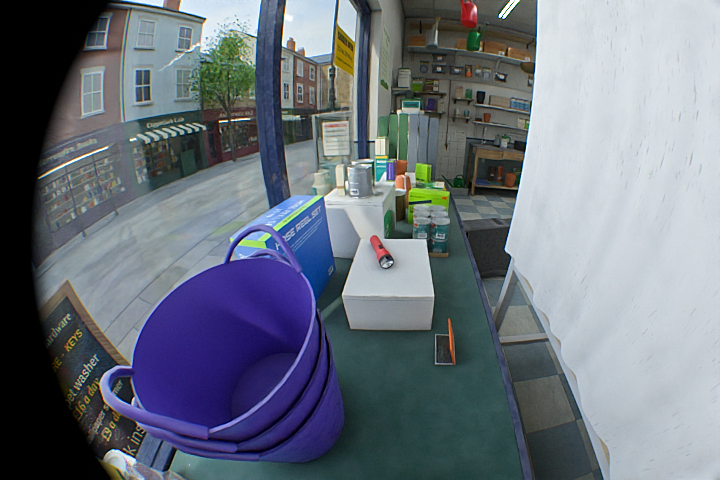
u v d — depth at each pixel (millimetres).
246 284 328
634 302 237
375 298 546
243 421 114
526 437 710
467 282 825
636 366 193
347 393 426
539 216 555
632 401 180
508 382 466
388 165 1477
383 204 815
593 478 438
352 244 889
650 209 209
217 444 93
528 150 595
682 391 112
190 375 195
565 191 446
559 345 429
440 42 2976
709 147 105
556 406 827
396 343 573
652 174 202
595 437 238
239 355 327
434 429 367
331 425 269
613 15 174
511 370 1057
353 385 448
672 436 92
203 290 268
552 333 445
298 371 181
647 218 215
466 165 4123
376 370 492
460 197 3697
